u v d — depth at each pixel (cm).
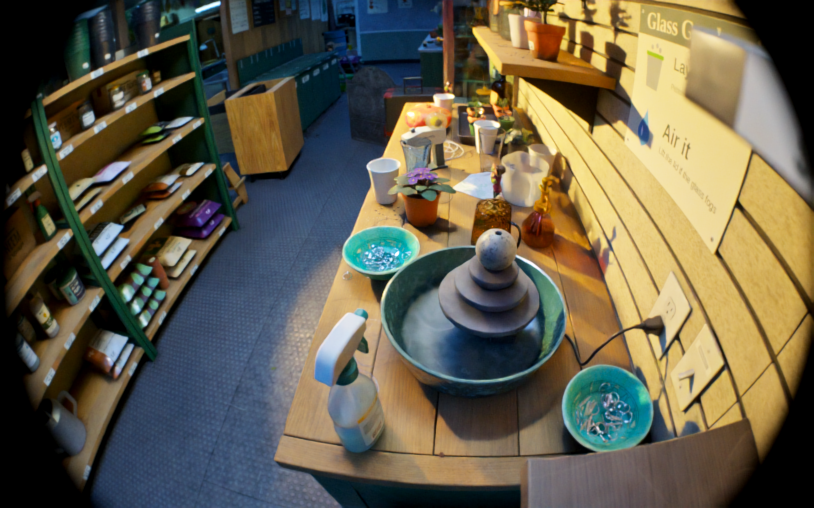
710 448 22.6
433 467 47.5
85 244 114.2
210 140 209.4
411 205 90.2
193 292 203.8
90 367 133.5
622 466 24.1
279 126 282.0
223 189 232.5
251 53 350.4
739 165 29.2
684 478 21.2
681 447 23.8
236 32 309.0
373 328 69.3
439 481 45.6
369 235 83.7
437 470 47.1
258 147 291.6
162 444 123.2
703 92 7.3
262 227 256.2
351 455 49.2
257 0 329.3
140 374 152.6
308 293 202.5
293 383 156.5
